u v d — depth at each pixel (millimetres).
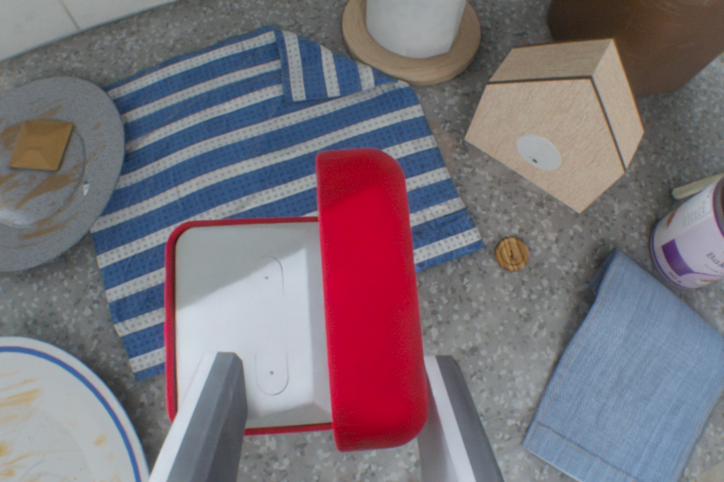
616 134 343
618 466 367
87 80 468
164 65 470
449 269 421
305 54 467
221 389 102
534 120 379
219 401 99
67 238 398
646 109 485
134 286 399
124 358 385
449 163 453
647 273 409
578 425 378
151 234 416
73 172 426
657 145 472
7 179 423
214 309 132
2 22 430
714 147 476
